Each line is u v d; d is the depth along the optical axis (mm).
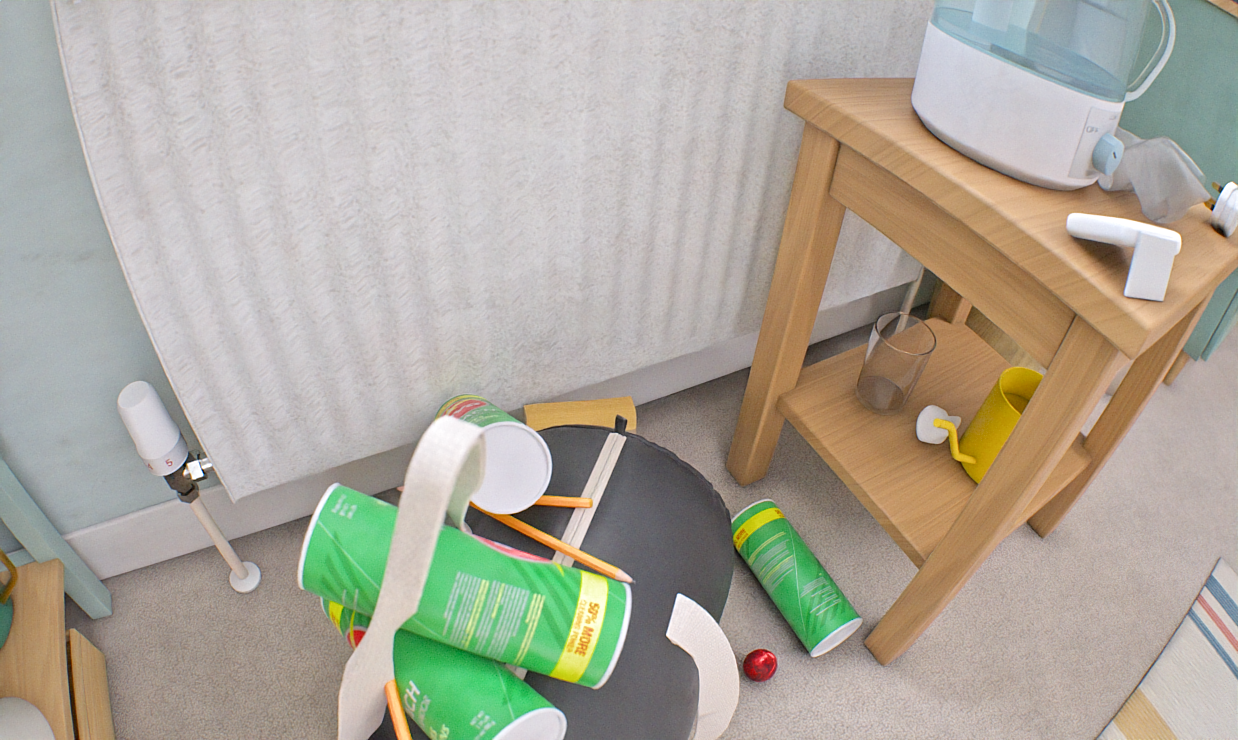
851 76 606
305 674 615
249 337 483
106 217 356
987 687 635
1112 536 787
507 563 357
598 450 563
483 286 575
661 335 719
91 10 272
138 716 532
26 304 430
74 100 296
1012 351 904
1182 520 803
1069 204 414
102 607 600
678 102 543
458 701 331
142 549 655
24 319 436
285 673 612
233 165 392
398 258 513
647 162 566
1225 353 1159
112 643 588
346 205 461
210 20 321
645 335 716
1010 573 750
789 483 853
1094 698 606
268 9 339
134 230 380
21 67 317
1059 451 417
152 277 410
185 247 412
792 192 598
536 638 342
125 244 378
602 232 597
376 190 463
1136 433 946
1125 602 704
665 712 448
